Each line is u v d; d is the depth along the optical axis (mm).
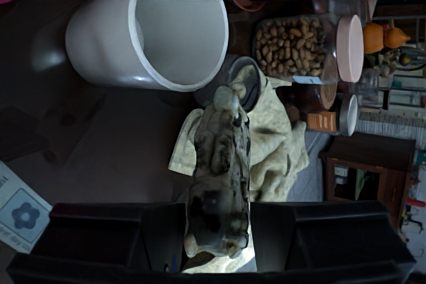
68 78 222
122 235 61
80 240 59
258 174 378
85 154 245
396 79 6399
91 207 67
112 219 63
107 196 268
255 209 131
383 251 52
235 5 344
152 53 243
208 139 149
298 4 447
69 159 234
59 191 230
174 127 323
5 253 196
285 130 406
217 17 190
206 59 198
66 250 56
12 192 197
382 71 708
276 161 364
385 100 614
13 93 189
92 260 54
